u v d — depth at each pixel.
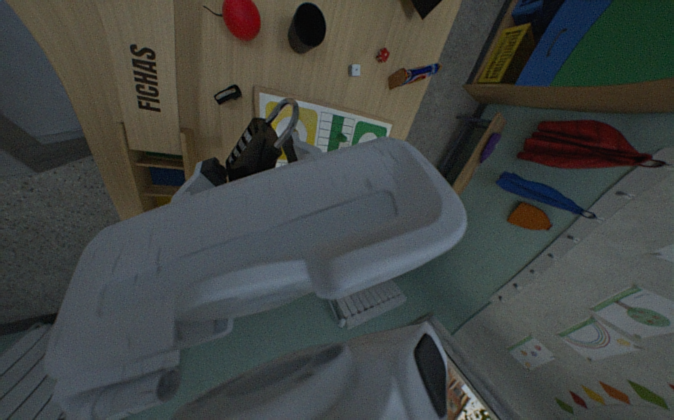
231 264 0.063
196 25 0.192
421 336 0.074
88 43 0.158
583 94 0.787
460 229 0.051
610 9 0.659
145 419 0.673
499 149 1.403
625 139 0.776
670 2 0.581
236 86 0.218
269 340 1.144
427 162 0.073
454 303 1.803
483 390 1.217
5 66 0.323
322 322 1.355
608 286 0.893
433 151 1.610
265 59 0.248
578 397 0.984
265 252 0.064
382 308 1.483
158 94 0.188
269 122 0.107
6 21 0.302
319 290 0.052
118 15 0.138
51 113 0.381
